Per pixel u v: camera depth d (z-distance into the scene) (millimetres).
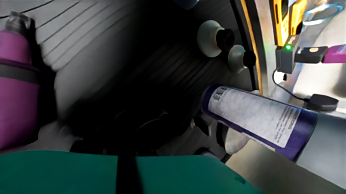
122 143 83
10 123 51
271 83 340
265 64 288
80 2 77
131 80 120
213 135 227
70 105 95
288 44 276
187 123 179
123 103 122
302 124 78
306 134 73
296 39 270
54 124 90
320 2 434
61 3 71
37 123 62
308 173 209
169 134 149
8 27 59
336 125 67
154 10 111
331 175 66
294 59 283
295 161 82
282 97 339
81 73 93
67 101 92
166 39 127
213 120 212
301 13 306
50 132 89
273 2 214
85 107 103
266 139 102
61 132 94
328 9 481
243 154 323
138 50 115
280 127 90
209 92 167
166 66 136
